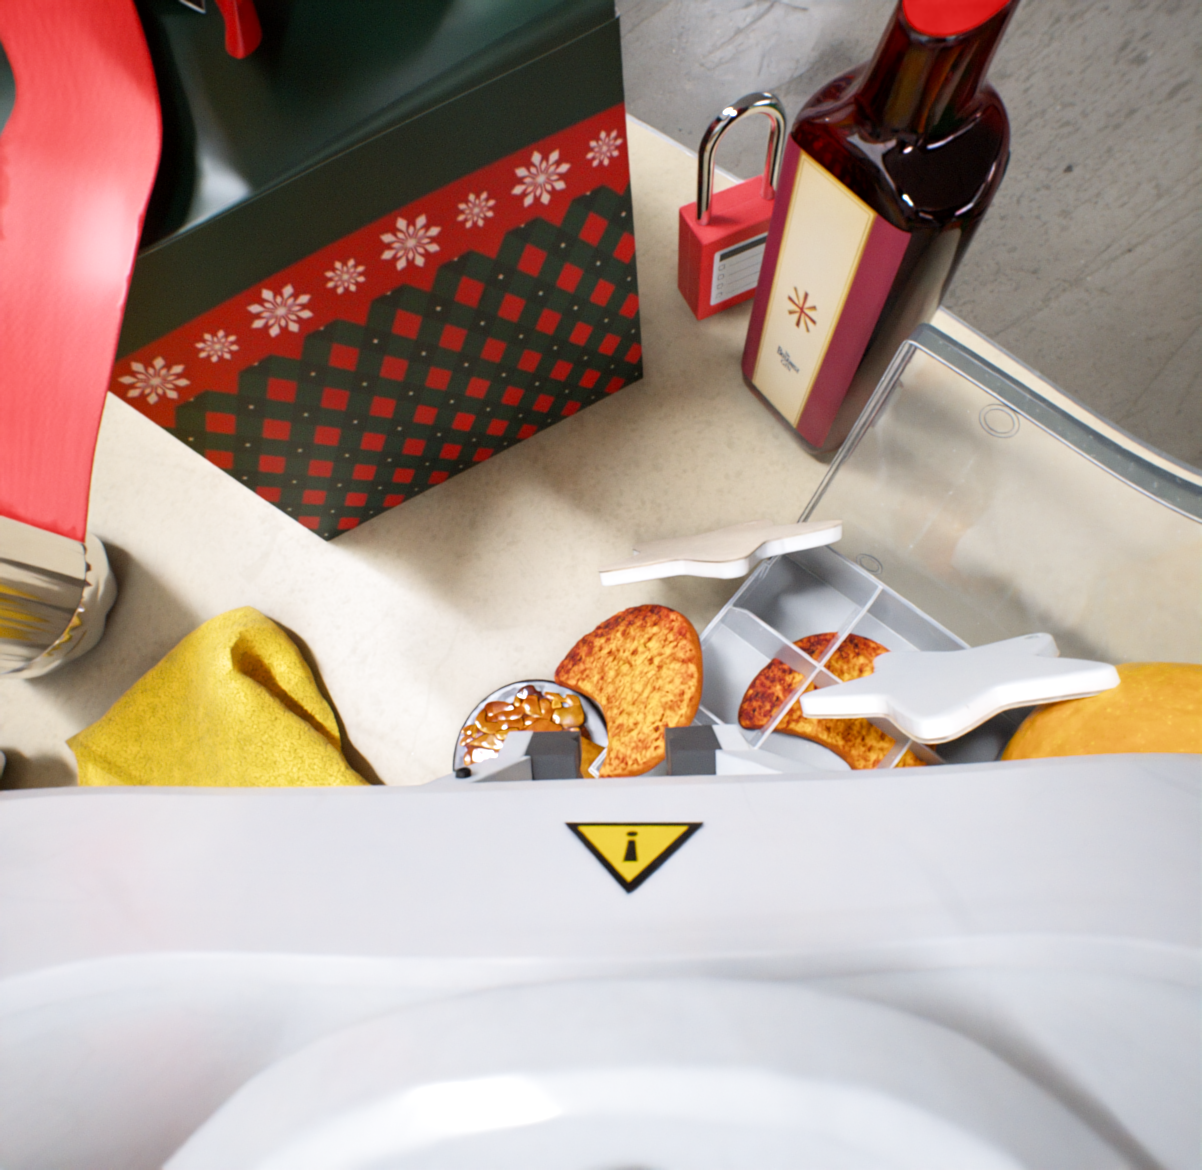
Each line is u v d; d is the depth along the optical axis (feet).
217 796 0.273
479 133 0.490
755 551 0.639
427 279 0.593
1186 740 0.430
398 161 0.480
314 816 0.254
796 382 0.760
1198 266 4.123
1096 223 4.280
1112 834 0.208
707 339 0.924
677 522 0.860
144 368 0.527
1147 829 0.211
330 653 0.863
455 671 0.840
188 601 0.904
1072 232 4.284
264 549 0.912
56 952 0.178
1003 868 0.193
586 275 0.686
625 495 0.878
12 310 0.436
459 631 0.853
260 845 0.231
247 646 0.800
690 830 0.229
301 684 0.819
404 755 0.820
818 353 0.688
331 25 0.436
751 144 4.737
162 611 0.905
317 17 0.437
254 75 0.442
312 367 0.618
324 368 0.626
